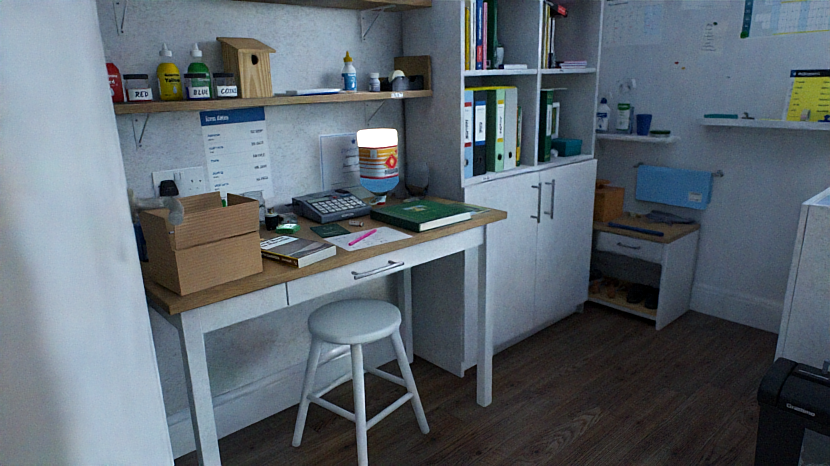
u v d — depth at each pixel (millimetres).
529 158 2294
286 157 1864
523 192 2234
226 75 1488
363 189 2109
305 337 2058
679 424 1897
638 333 2561
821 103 2224
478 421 1940
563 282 2576
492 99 2101
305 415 1805
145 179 1576
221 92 1493
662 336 2526
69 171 139
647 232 2525
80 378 103
